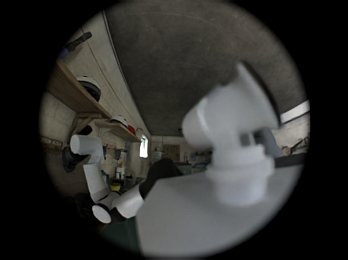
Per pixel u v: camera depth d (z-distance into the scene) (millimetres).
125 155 1219
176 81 1139
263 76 797
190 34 542
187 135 111
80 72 325
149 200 83
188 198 61
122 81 970
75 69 278
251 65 714
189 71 970
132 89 1251
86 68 365
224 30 447
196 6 296
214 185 61
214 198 54
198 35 543
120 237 264
